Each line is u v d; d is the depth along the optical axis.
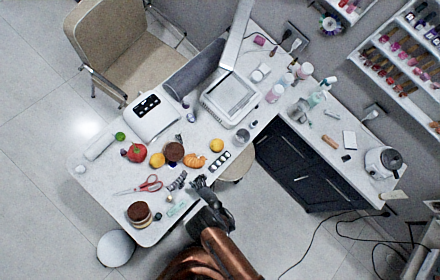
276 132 1.651
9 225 1.707
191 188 1.257
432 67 1.117
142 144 1.207
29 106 1.933
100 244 1.550
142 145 1.203
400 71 1.218
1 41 2.020
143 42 1.749
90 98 2.042
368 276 2.112
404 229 1.991
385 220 2.077
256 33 1.591
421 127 1.346
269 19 1.541
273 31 1.579
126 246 1.569
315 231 2.118
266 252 1.998
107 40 1.483
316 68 1.547
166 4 2.135
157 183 1.221
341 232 2.167
